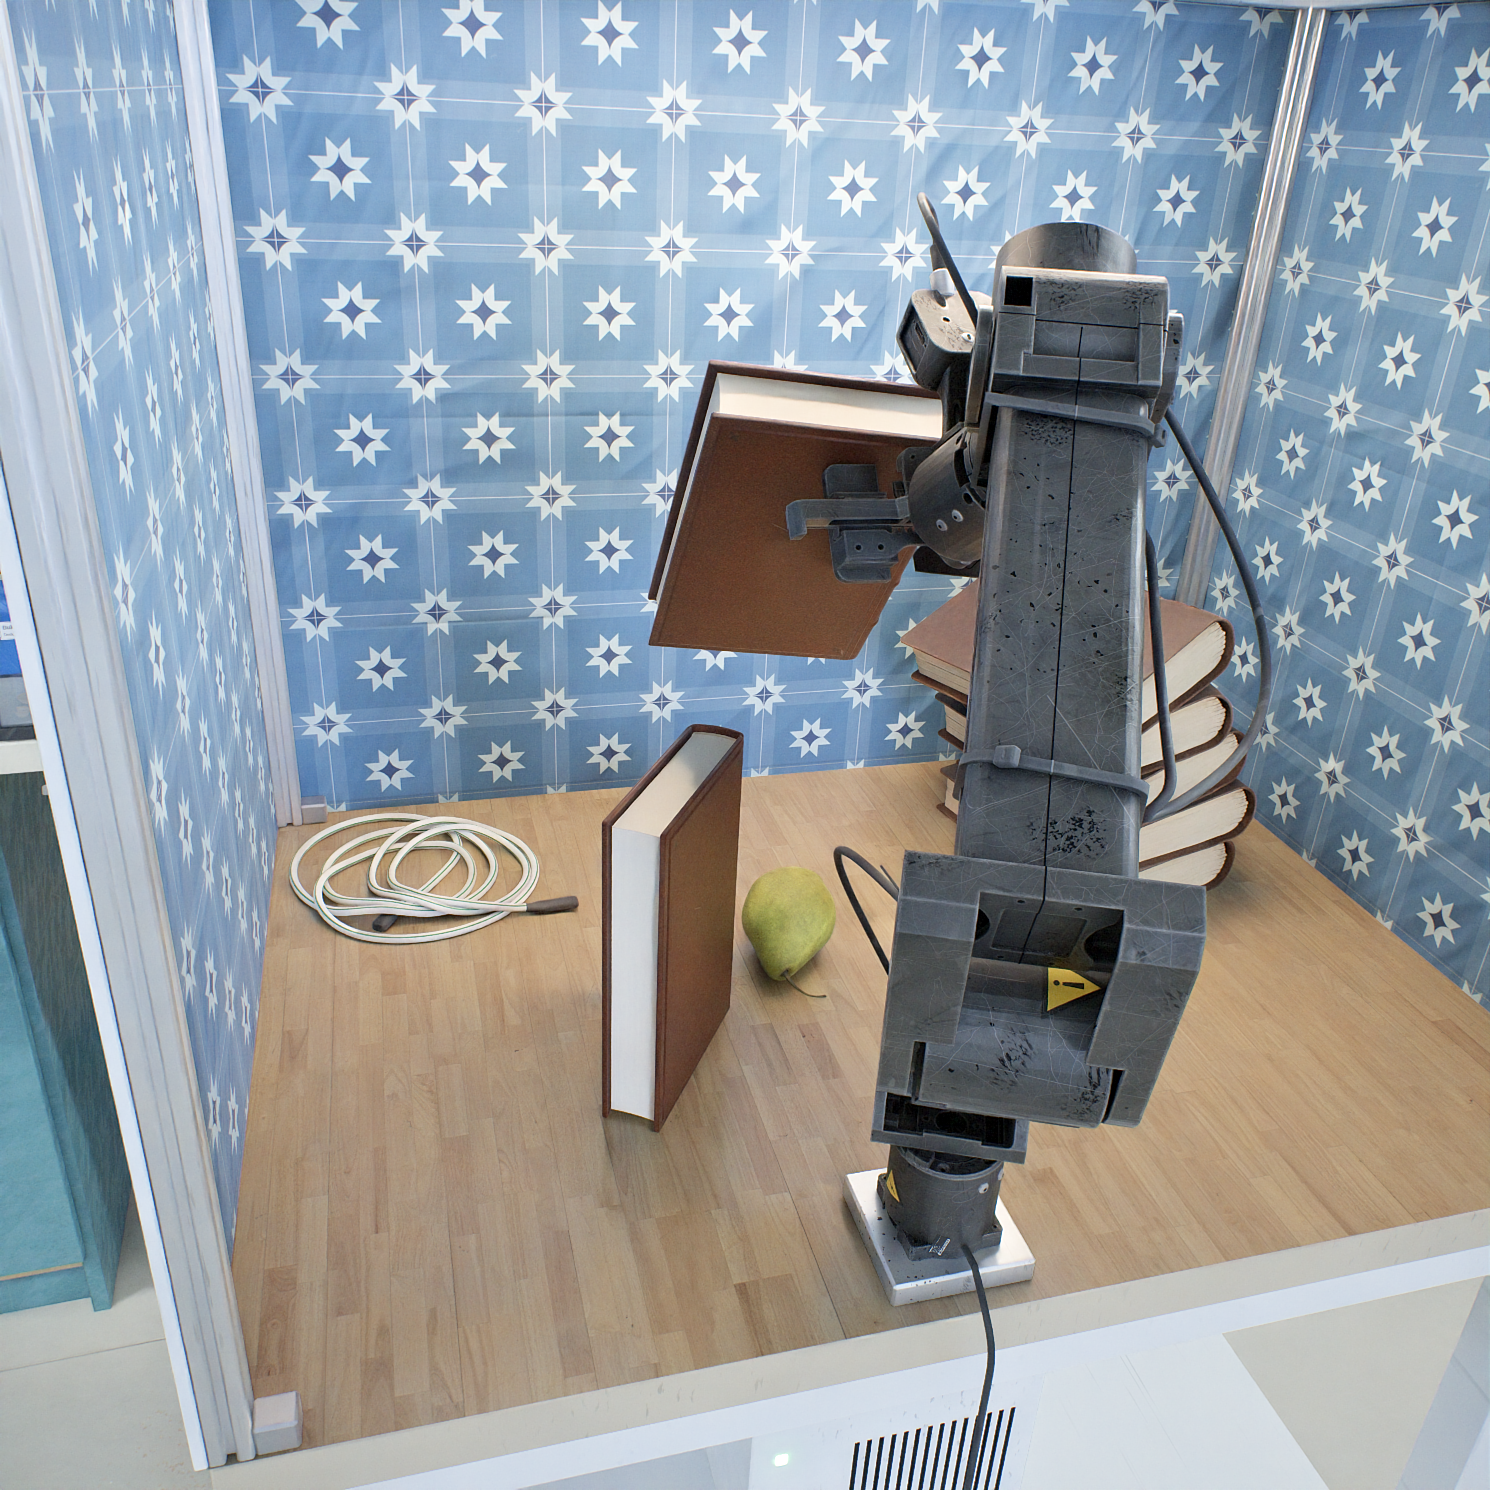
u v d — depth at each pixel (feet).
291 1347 2.106
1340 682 3.483
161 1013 1.563
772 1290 2.254
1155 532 3.960
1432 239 3.072
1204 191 3.524
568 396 3.315
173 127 2.576
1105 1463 3.755
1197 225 3.562
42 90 1.532
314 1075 2.681
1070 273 1.571
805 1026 2.903
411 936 3.100
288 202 2.958
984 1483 3.456
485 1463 2.118
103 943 1.503
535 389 3.285
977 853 1.236
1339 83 3.327
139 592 1.885
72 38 1.716
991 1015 1.343
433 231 3.064
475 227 3.084
